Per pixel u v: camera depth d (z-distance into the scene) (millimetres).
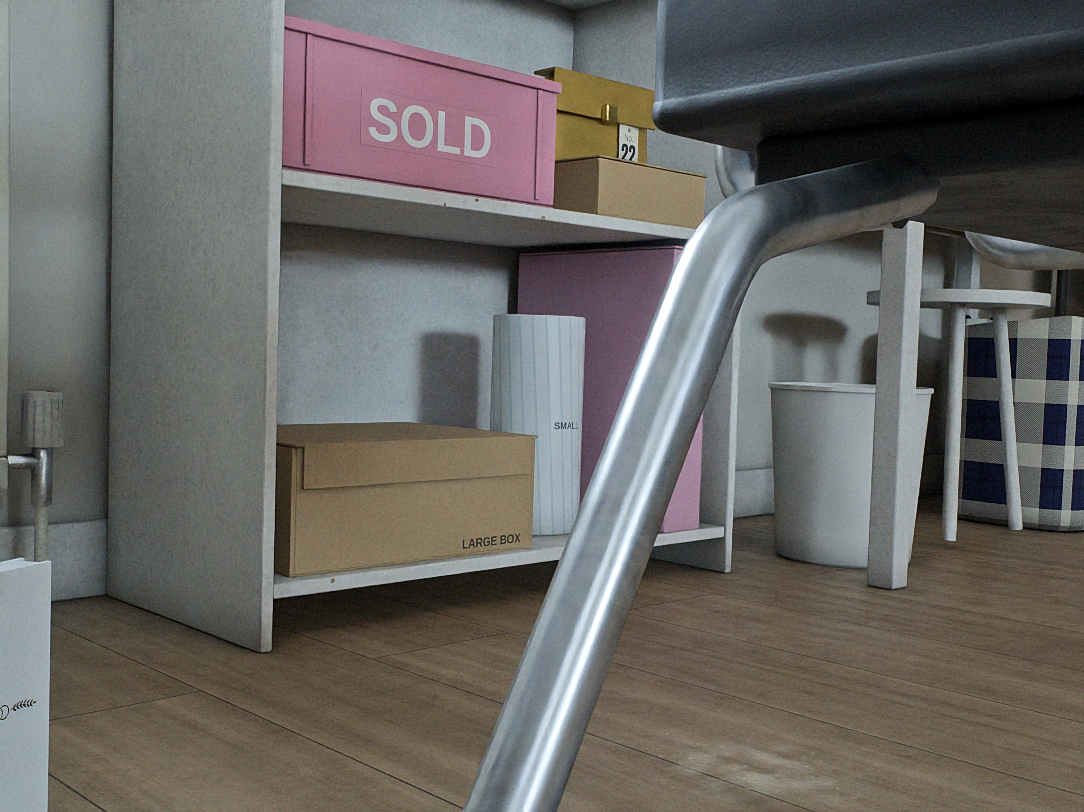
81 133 1474
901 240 1696
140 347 1440
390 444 1384
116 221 1480
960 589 1740
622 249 1763
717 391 1809
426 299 1832
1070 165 371
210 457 1325
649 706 1115
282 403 1668
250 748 967
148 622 1382
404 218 1542
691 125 436
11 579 746
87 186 1483
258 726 1023
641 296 1738
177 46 1364
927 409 1920
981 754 1011
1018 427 2394
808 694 1172
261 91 1240
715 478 1814
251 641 1268
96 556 1504
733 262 335
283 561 1315
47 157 1448
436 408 1858
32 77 1431
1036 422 2368
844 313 2671
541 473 1648
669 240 1727
